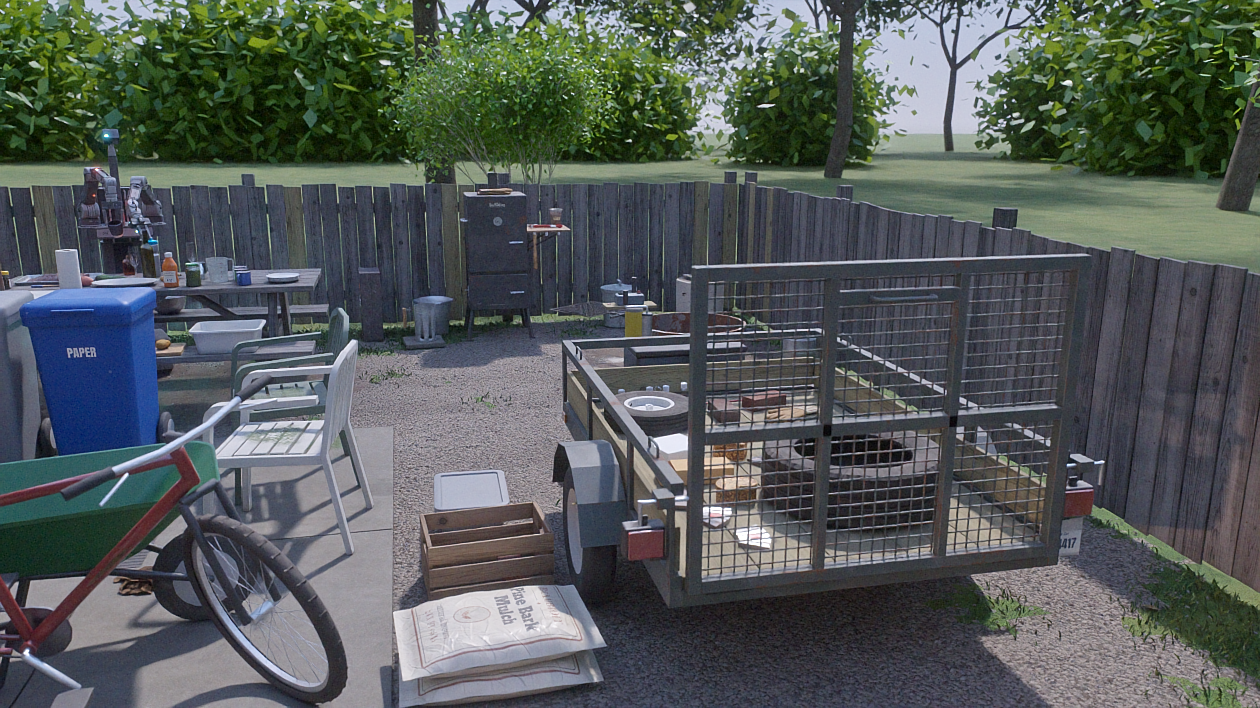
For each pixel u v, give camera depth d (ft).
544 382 21.671
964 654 10.679
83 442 15.678
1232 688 10.112
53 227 24.692
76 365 15.291
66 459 11.167
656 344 15.012
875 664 10.475
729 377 15.449
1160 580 12.222
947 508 9.552
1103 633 11.162
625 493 11.132
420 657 9.547
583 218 27.827
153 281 19.334
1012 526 9.911
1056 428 9.703
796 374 15.718
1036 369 15.594
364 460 16.552
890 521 10.244
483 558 11.547
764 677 10.207
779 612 11.551
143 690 9.899
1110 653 10.744
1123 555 13.162
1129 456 13.696
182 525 13.887
